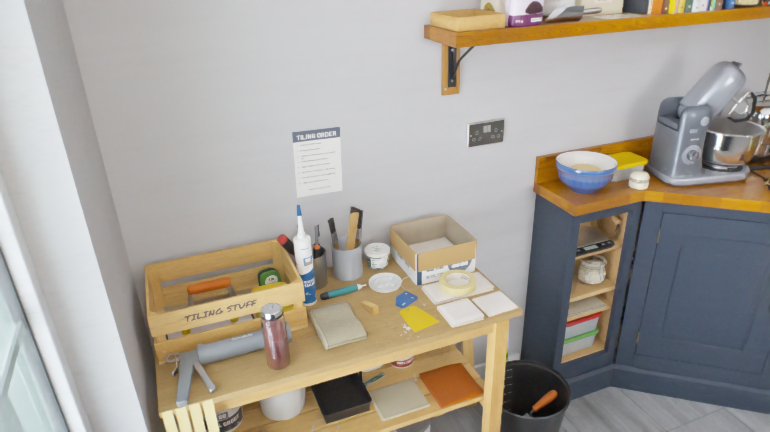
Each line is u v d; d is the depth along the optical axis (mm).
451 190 1997
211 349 1460
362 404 1771
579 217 1984
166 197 1632
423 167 1916
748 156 2018
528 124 2008
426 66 1773
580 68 1996
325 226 1865
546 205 2098
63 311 1122
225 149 1641
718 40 2190
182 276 1701
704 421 2235
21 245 1005
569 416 2286
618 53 2033
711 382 2279
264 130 1662
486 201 2075
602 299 2333
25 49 924
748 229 1989
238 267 1806
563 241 2044
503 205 2113
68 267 1092
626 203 2009
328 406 1792
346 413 1768
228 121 1612
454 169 1966
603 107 2106
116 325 1184
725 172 2062
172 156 1592
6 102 944
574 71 1992
